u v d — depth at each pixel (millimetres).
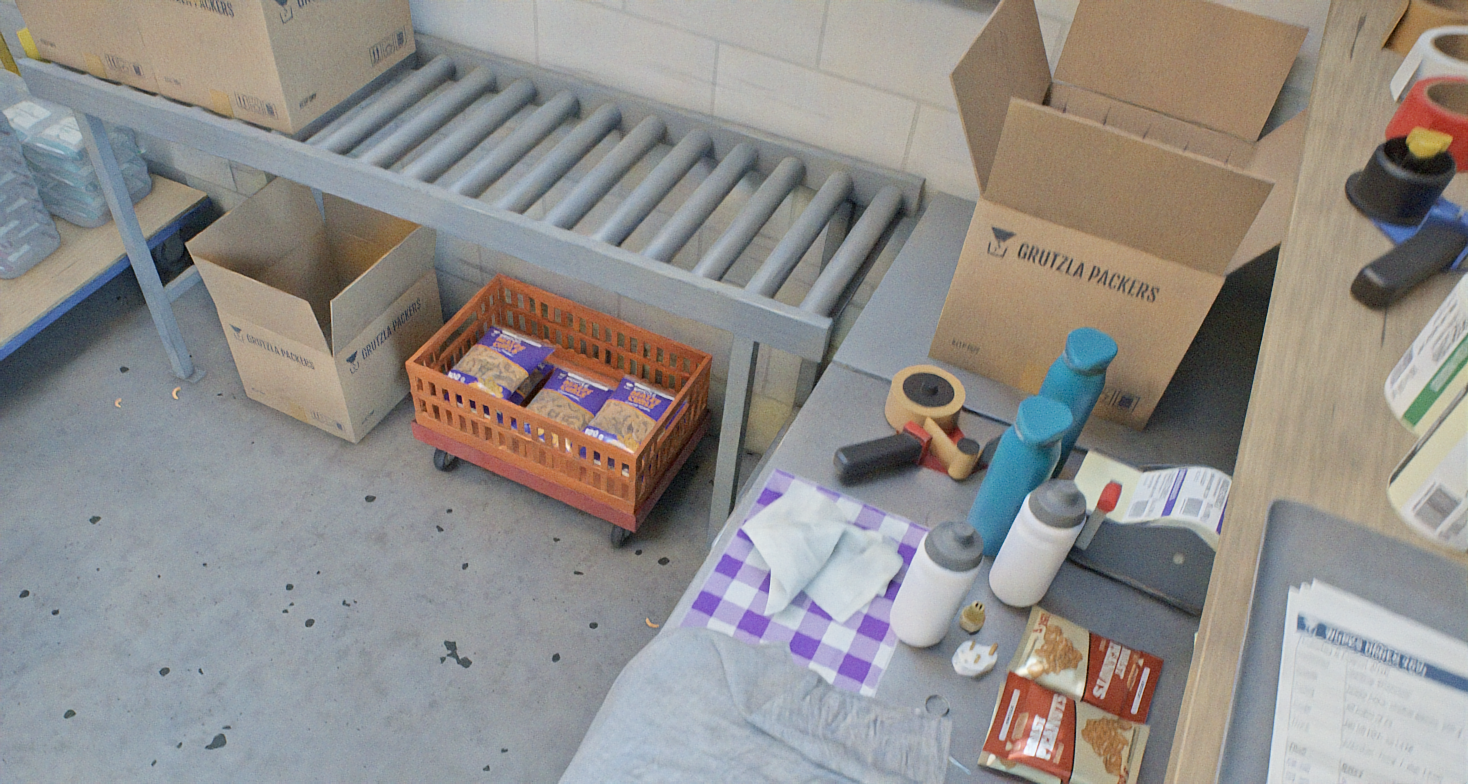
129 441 2593
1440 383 790
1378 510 767
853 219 2110
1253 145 1603
